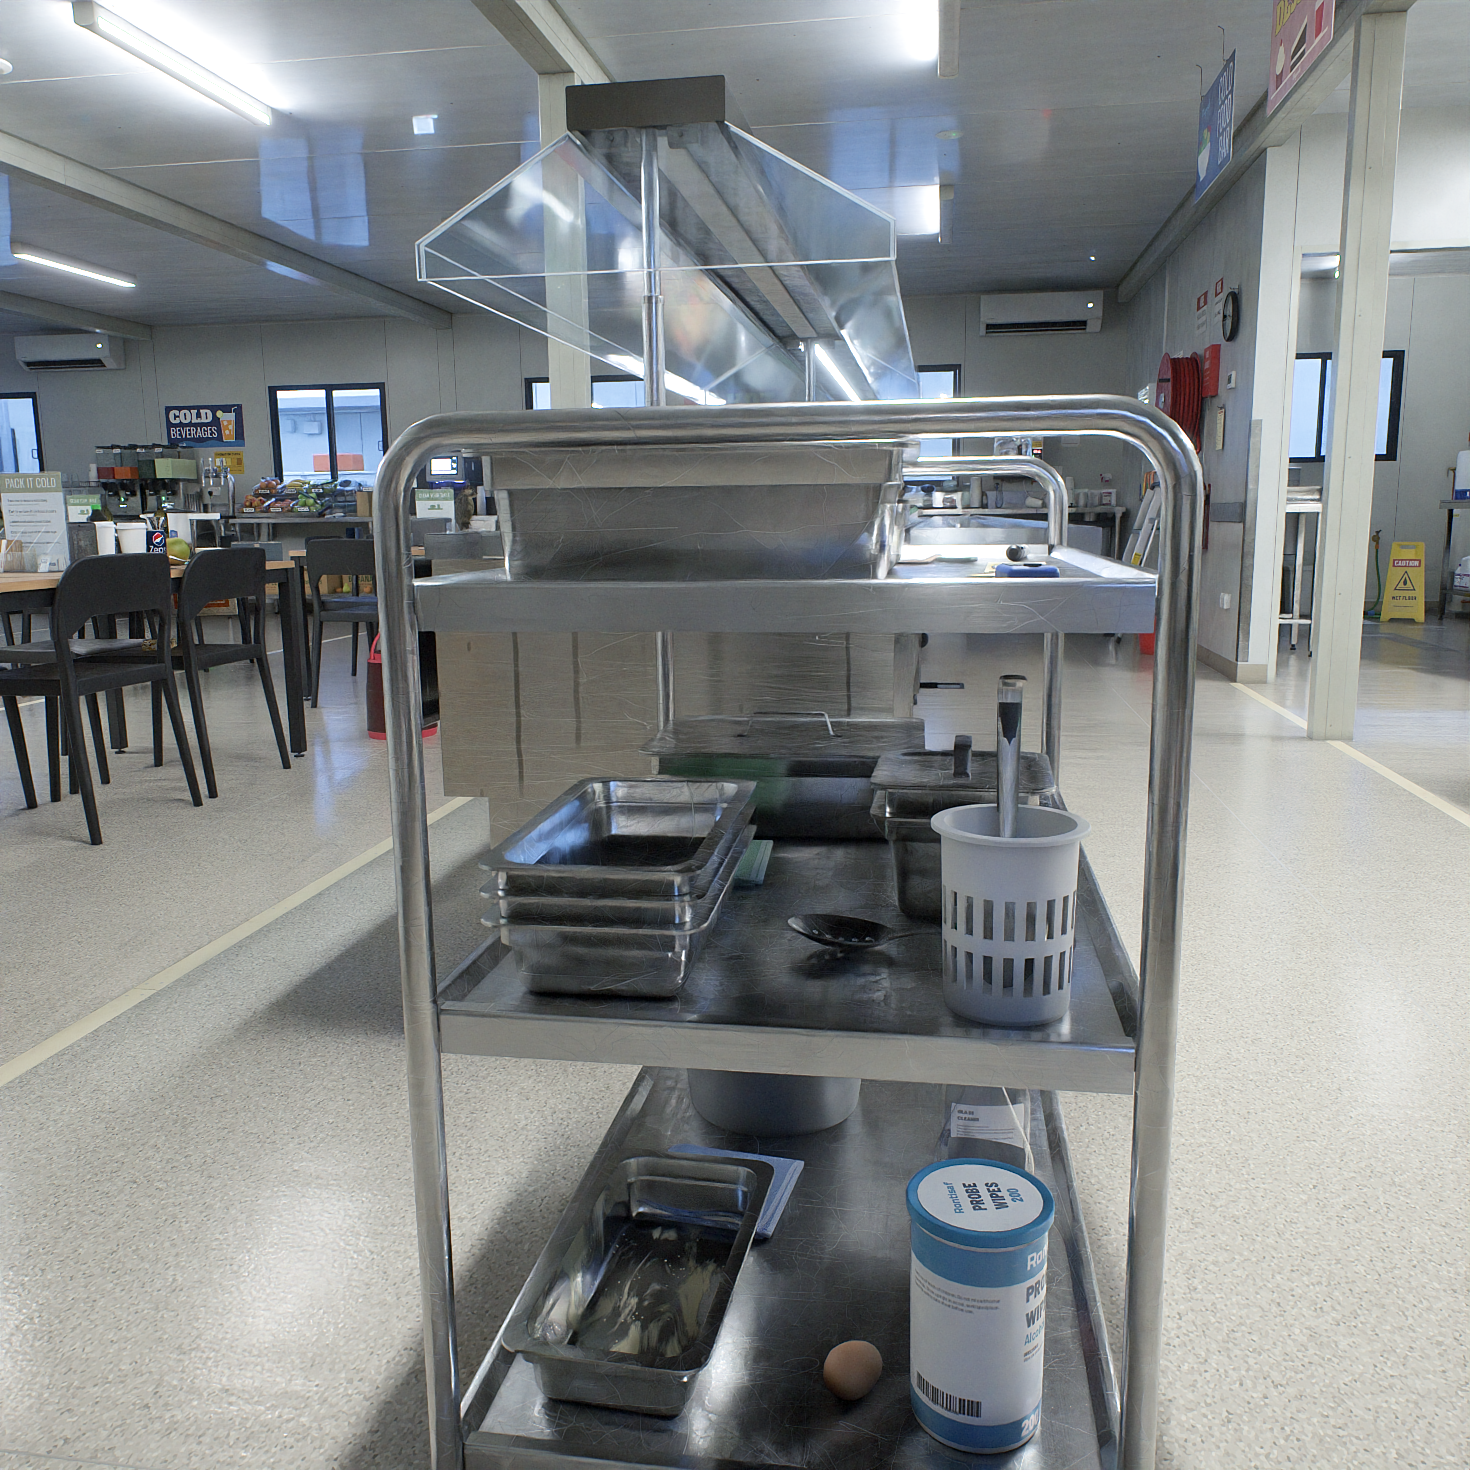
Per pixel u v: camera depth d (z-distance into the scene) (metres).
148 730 5.311
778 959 1.027
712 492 0.862
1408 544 9.521
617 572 0.887
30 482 3.793
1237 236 6.443
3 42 4.740
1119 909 2.769
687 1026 0.873
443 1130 0.916
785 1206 1.313
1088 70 5.193
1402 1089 1.898
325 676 7.061
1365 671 6.701
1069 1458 0.959
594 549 0.884
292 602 4.571
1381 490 10.174
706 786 1.204
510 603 0.840
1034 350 10.420
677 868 0.908
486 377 11.213
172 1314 1.397
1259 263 5.982
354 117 5.679
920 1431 0.989
